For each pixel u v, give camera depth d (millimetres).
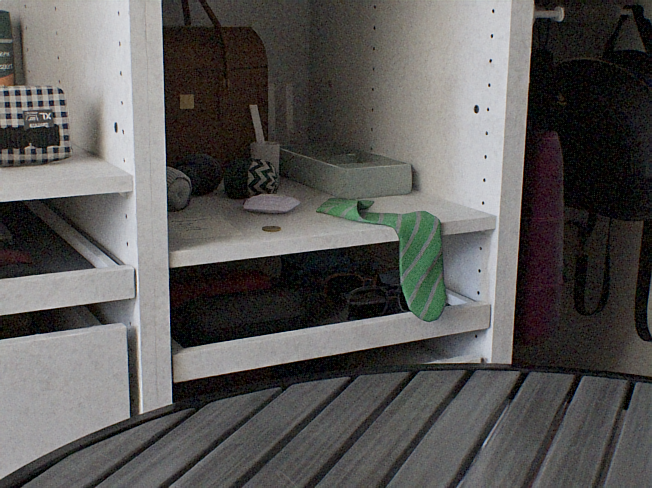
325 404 1045
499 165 1320
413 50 1473
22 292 1057
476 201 1374
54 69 1360
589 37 1848
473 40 1342
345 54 1655
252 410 1018
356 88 1634
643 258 1762
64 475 875
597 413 1019
